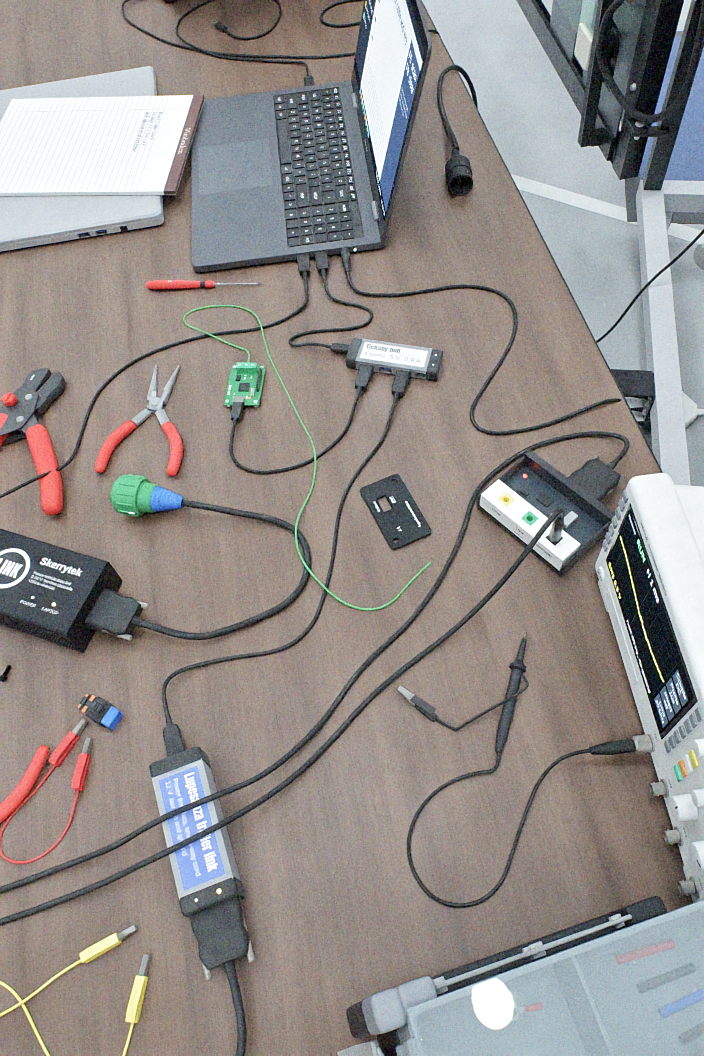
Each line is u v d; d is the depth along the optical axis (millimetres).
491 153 1090
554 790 660
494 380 887
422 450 845
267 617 755
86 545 815
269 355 928
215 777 686
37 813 681
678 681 572
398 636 737
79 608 728
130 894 643
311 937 618
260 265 1010
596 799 654
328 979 603
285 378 910
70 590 739
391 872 637
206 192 1070
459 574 768
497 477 821
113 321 978
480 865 635
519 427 851
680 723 582
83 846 665
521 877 629
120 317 980
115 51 1293
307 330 946
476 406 870
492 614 744
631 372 1590
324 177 1069
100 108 1167
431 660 726
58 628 719
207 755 690
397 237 1017
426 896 627
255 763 690
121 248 1045
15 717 727
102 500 843
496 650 726
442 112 1134
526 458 803
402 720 699
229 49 1271
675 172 2148
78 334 971
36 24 1355
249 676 730
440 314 944
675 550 587
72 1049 592
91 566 750
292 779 670
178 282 989
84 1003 606
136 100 1170
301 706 712
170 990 606
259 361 927
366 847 648
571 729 685
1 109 1195
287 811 667
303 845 653
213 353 938
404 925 617
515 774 669
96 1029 597
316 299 971
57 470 846
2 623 763
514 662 705
